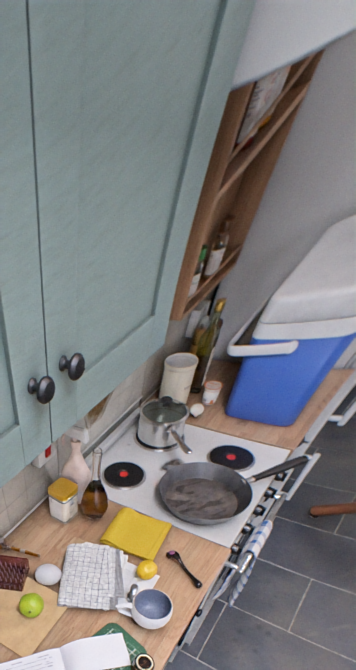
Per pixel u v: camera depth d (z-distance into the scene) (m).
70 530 1.191
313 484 2.549
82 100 0.437
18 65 0.371
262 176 1.449
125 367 0.700
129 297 0.625
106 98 0.461
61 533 1.186
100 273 0.541
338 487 2.509
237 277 1.619
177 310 1.361
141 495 1.274
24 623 0.986
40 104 0.392
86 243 0.497
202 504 1.209
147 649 0.924
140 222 0.574
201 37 0.556
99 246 0.519
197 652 1.871
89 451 1.432
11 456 0.537
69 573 1.027
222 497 1.222
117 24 0.452
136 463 1.381
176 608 0.991
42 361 0.503
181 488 1.262
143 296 0.659
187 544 1.123
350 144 1.427
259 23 0.626
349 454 2.688
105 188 0.495
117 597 1.010
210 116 0.609
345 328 1.224
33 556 1.133
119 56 0.463
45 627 0.974
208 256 1.515
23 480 1.138
